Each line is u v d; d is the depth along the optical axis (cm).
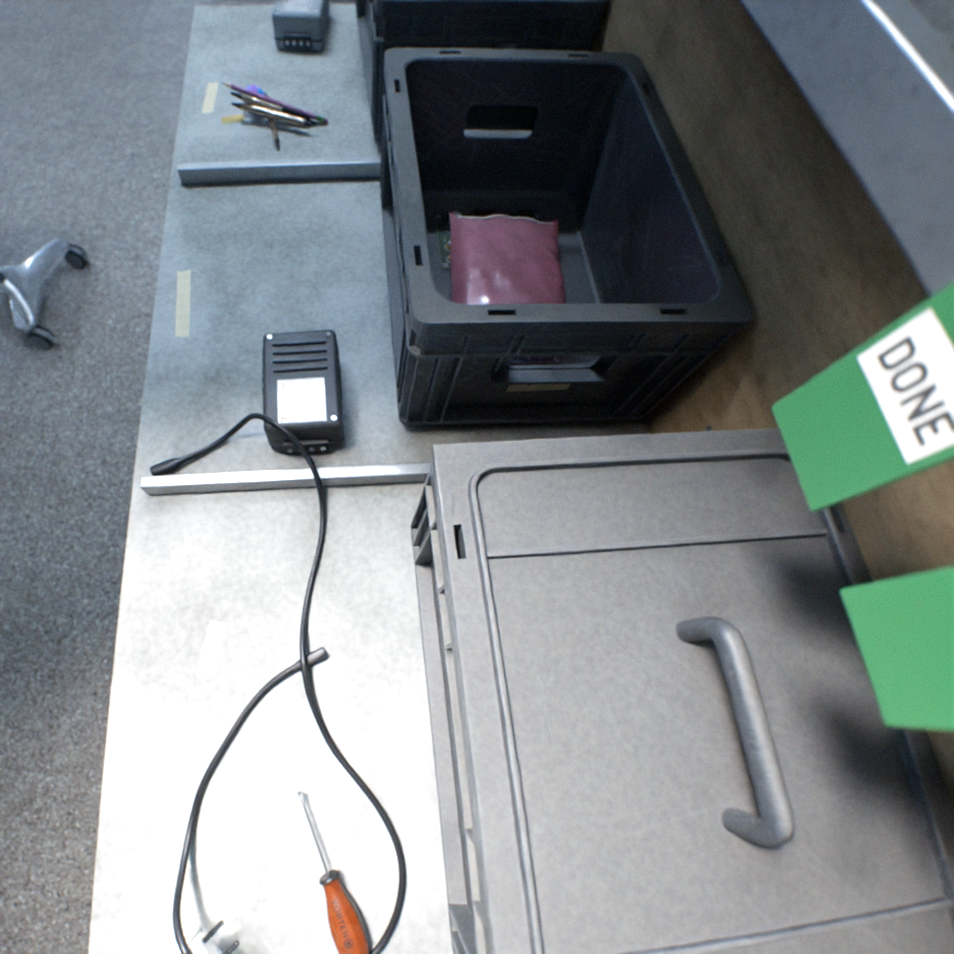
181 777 40.3
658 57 44.9
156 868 38.0
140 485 46.9
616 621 27.5
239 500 48.7
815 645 27.1
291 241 60.6
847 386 15.8
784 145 32.7
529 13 52.0
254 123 68.6
